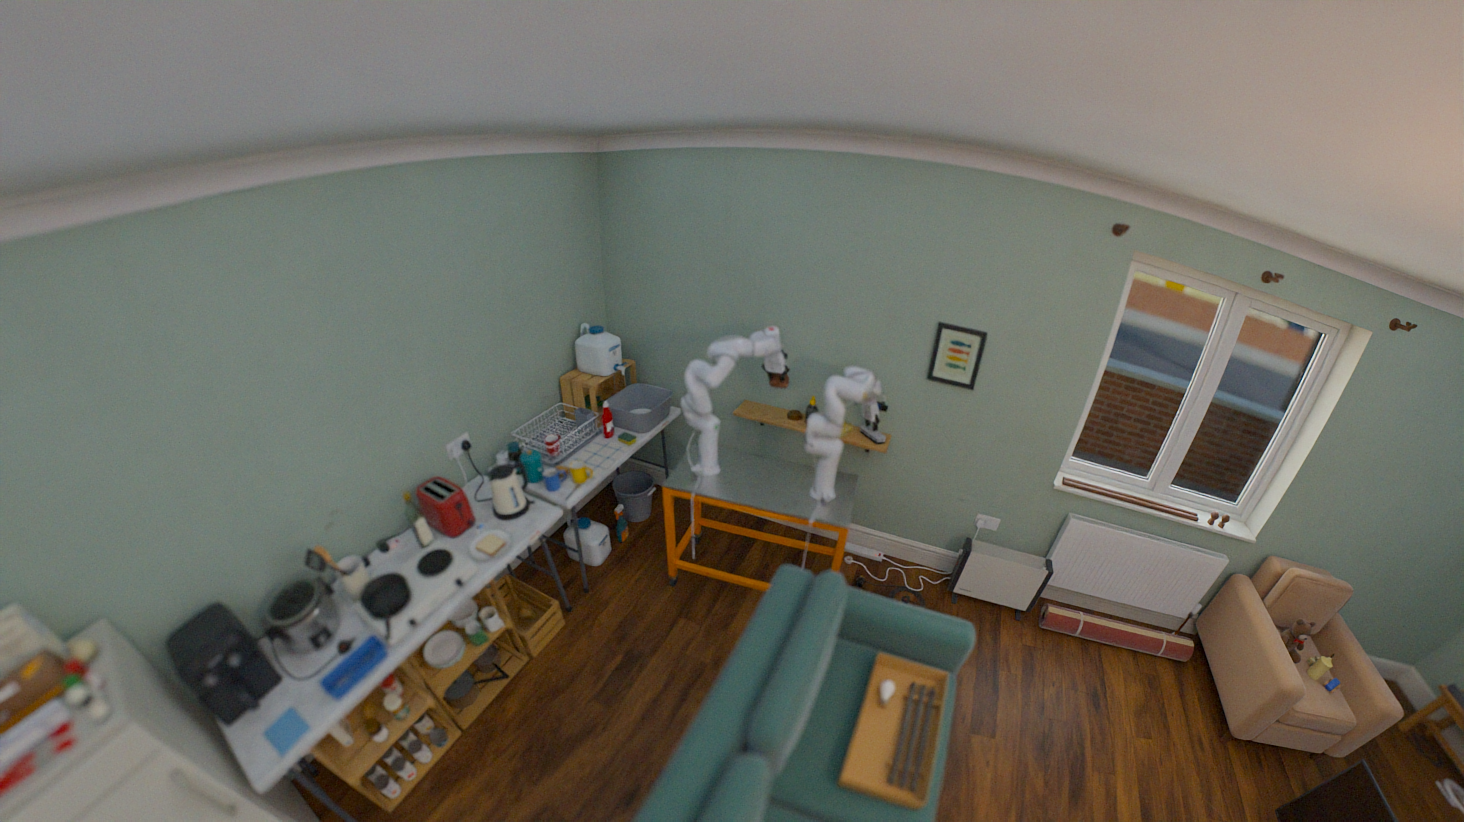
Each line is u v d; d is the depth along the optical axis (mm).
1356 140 301
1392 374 1166
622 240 2737
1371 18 138
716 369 2058
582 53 664
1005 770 1722
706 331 2803
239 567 1233
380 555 1749
